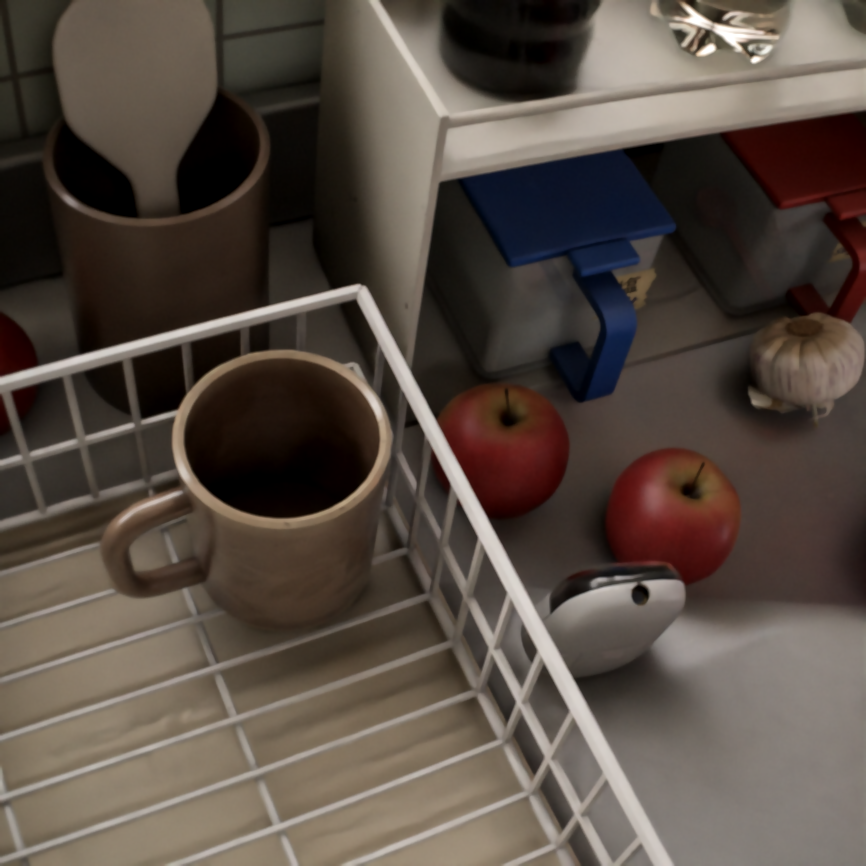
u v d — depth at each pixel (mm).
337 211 564
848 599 564
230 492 494
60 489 516
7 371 491
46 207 547
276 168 600
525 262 519
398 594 516
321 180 576
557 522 559
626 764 494
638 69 502
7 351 492
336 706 480
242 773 455
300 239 633
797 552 575
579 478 576
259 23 542
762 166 586
